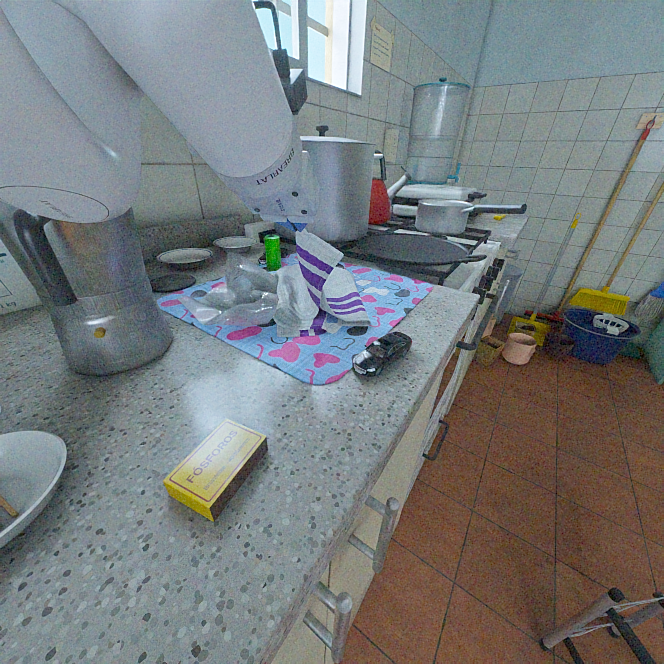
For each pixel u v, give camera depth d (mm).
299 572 153
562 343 1874
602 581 866
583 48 1605
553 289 2143
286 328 363
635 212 1748
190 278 492
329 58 997
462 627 772
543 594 836
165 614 138
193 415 243
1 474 189
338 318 391
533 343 1761
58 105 106
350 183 628
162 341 312
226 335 348
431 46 1293
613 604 568
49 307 250
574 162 1807
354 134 1029
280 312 377
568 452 1252
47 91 101
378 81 1047
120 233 248
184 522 172
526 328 1947
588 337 1766
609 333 1695
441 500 1059
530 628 774
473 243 889
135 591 145
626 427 1381
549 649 729
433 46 1308
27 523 158
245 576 151
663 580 872
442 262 552
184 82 138
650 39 1473
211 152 187
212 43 129
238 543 164
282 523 173
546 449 1262
